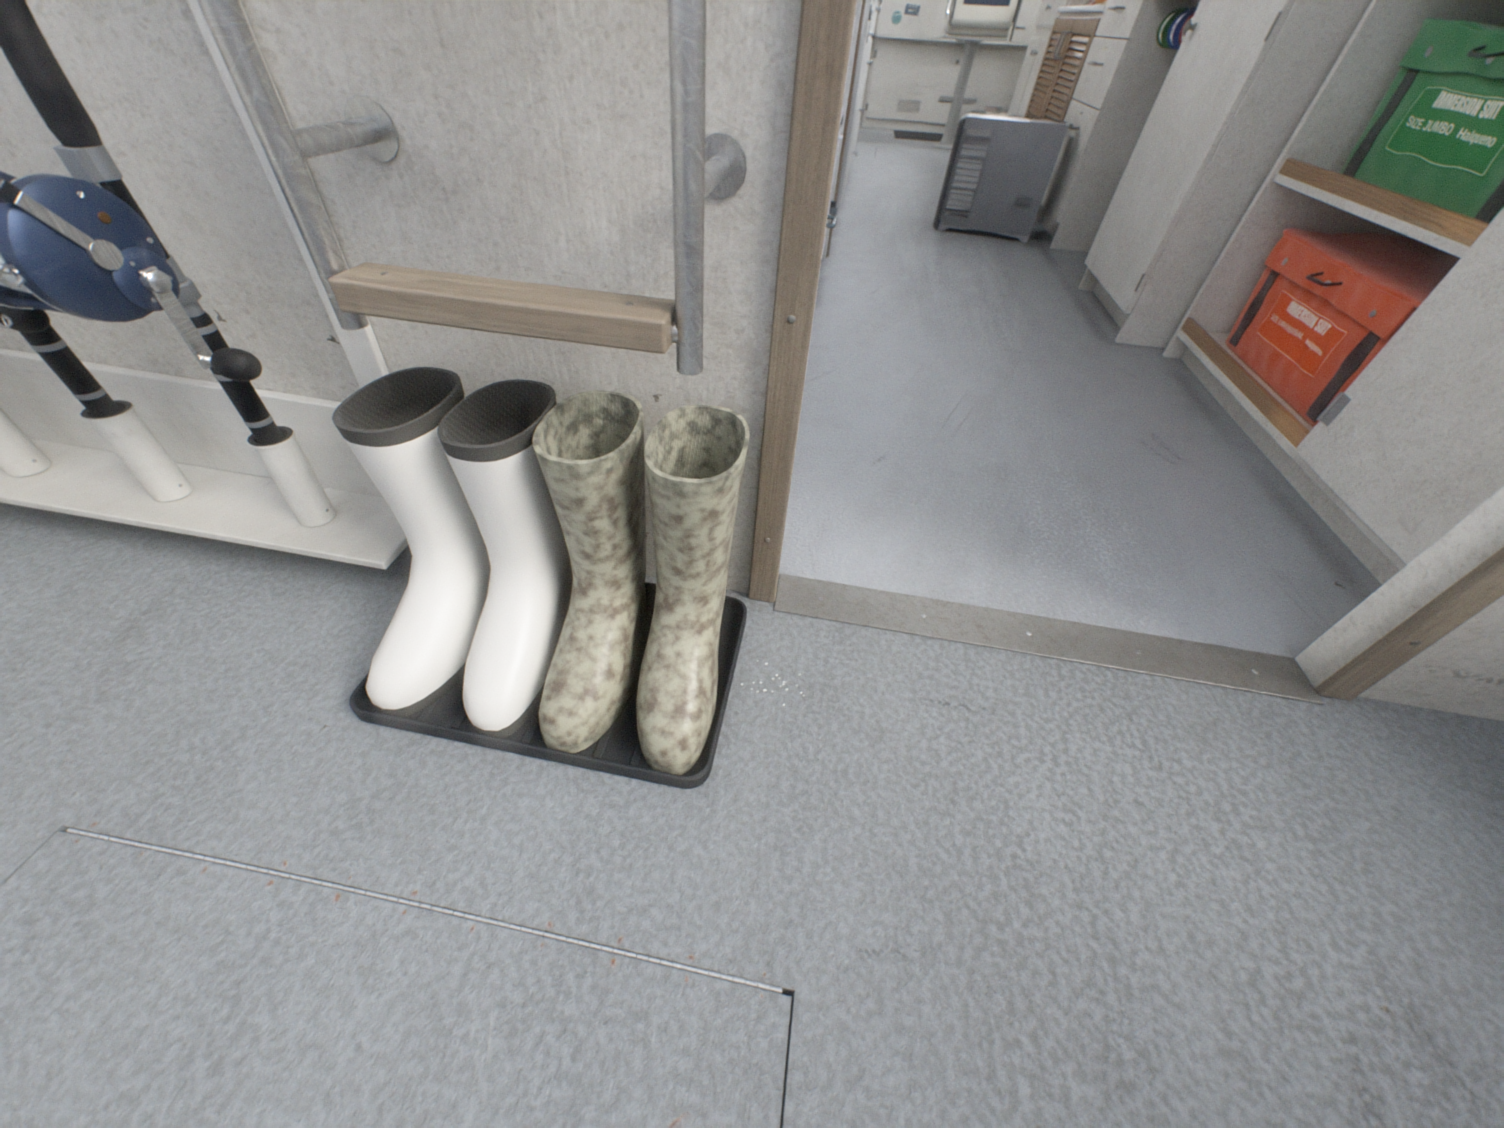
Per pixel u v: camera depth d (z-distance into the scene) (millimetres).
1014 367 1734
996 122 2512
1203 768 810
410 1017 570
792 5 507
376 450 658
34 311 685
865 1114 538
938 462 1338
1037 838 727
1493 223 970
